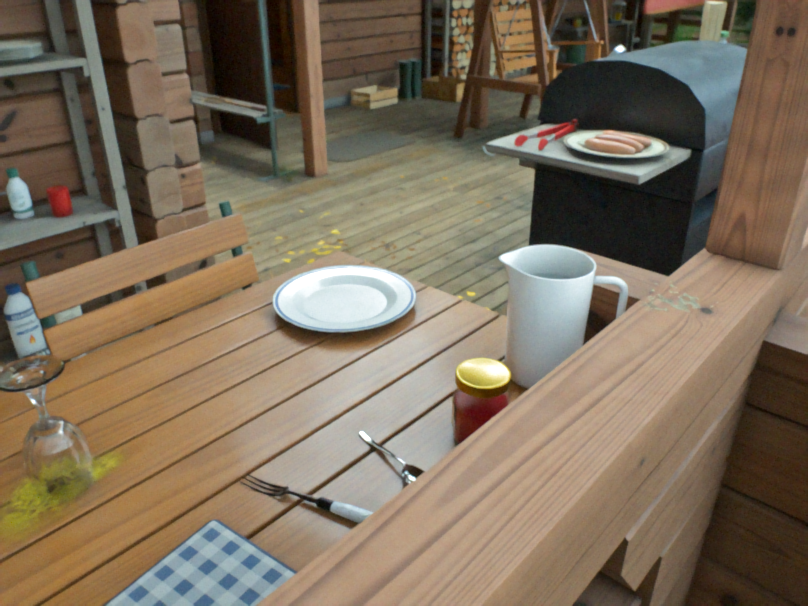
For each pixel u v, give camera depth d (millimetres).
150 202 2138
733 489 1073
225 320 1124
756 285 860
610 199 1847
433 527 499
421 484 540
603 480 560
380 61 6408
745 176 886
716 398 819
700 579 1167
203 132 4979
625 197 1814
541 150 1632
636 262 1860
